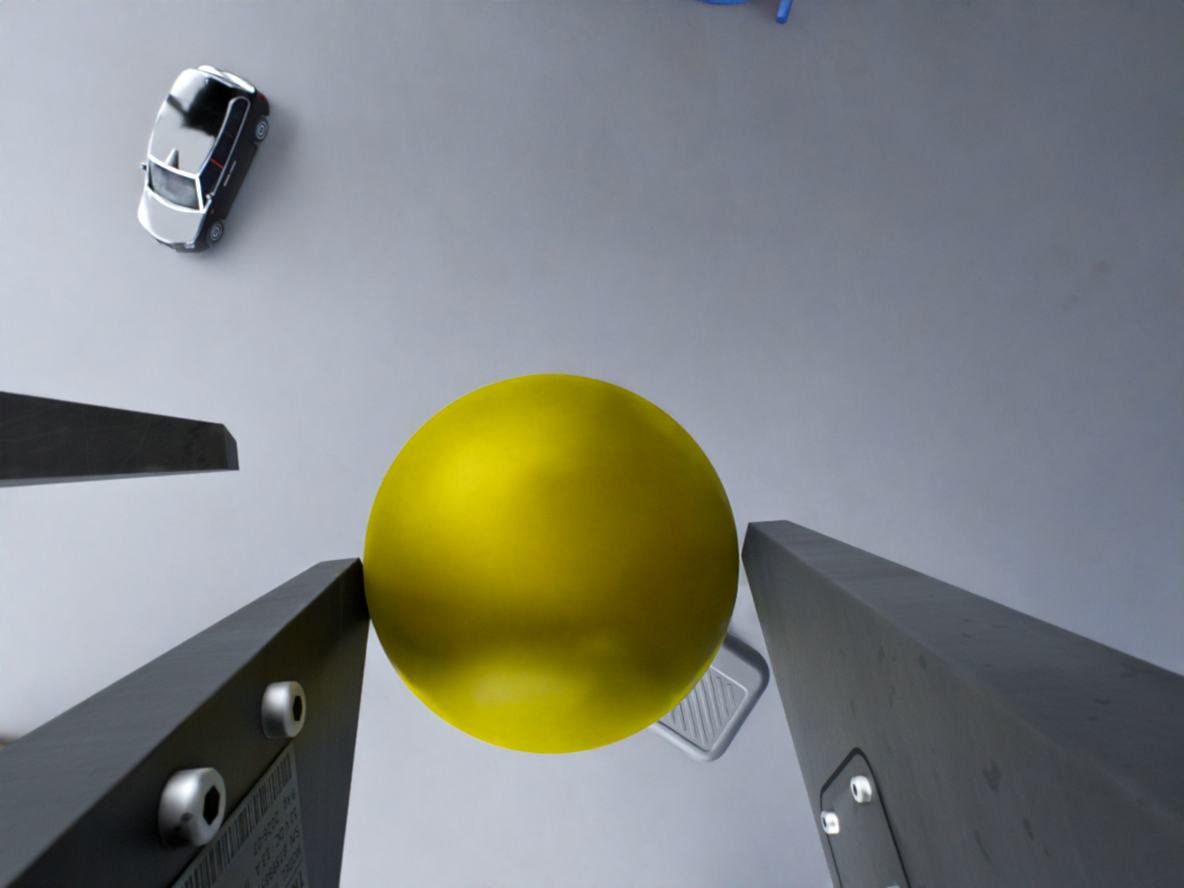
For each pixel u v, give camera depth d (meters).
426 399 0.460
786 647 0.108
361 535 0.461
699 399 0.455
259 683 0.079
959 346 0.450
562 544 0.099
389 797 0.458
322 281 0.463
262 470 0.463
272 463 0.463
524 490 0.101
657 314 0.456
